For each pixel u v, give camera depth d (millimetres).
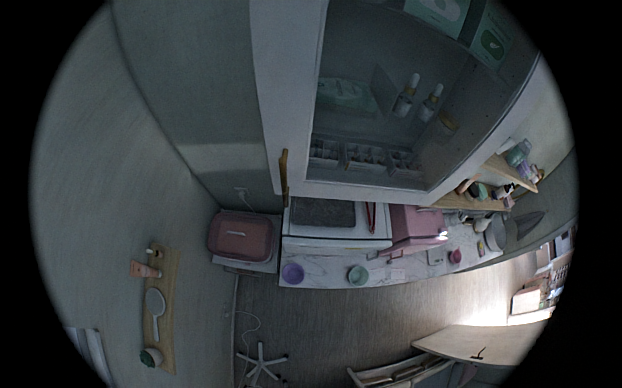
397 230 730
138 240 419
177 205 687
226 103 447
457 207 585
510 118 119
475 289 1455
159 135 506
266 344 1261
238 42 280
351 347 1268
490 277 1503
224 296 1216
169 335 331
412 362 960
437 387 445
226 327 1153
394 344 1246
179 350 469
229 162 721
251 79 380
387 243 616
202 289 876
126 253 347
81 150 157
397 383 636
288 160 310
